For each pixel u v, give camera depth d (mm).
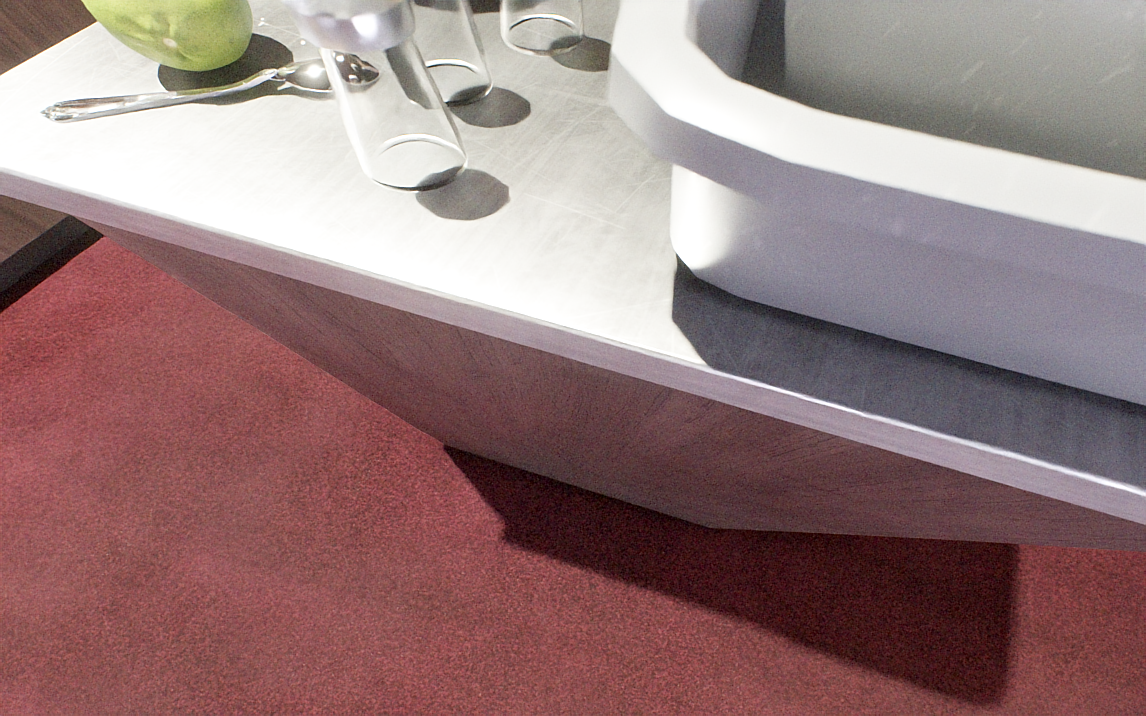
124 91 229
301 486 985
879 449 224
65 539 924
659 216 206
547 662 863
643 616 903
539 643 876
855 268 138
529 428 478
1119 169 188
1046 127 182
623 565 942
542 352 241
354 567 920
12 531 927
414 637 872
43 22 975
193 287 351
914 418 168
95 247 1237
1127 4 145
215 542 931
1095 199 84
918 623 917
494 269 190
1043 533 273
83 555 912
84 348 1107
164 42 207
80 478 975
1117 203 83
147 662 841
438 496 988
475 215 202
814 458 271
